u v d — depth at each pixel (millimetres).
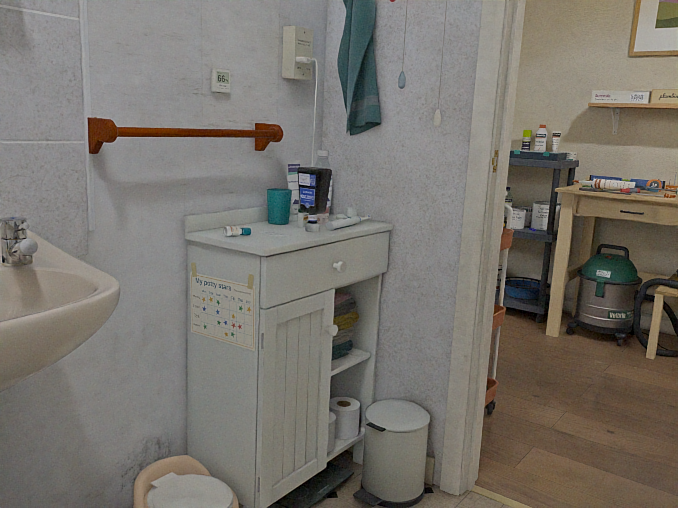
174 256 1723
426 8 1872
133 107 1549
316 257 1748
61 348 1041
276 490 1770
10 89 1303
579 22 3816
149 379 1721
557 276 3546
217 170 1798
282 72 1945
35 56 1333
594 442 2419
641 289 3390
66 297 1206
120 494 1706
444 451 2029
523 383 2933
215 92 1748
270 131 1826
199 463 1771
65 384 1520
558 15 3879
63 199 1431
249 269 1619
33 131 1354
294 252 1668
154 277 1680
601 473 2205
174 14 1602
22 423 1449
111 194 1537
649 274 3729
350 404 2140
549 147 4016
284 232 1795
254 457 1705
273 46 1900
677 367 3233
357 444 2175
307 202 1801
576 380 3000
